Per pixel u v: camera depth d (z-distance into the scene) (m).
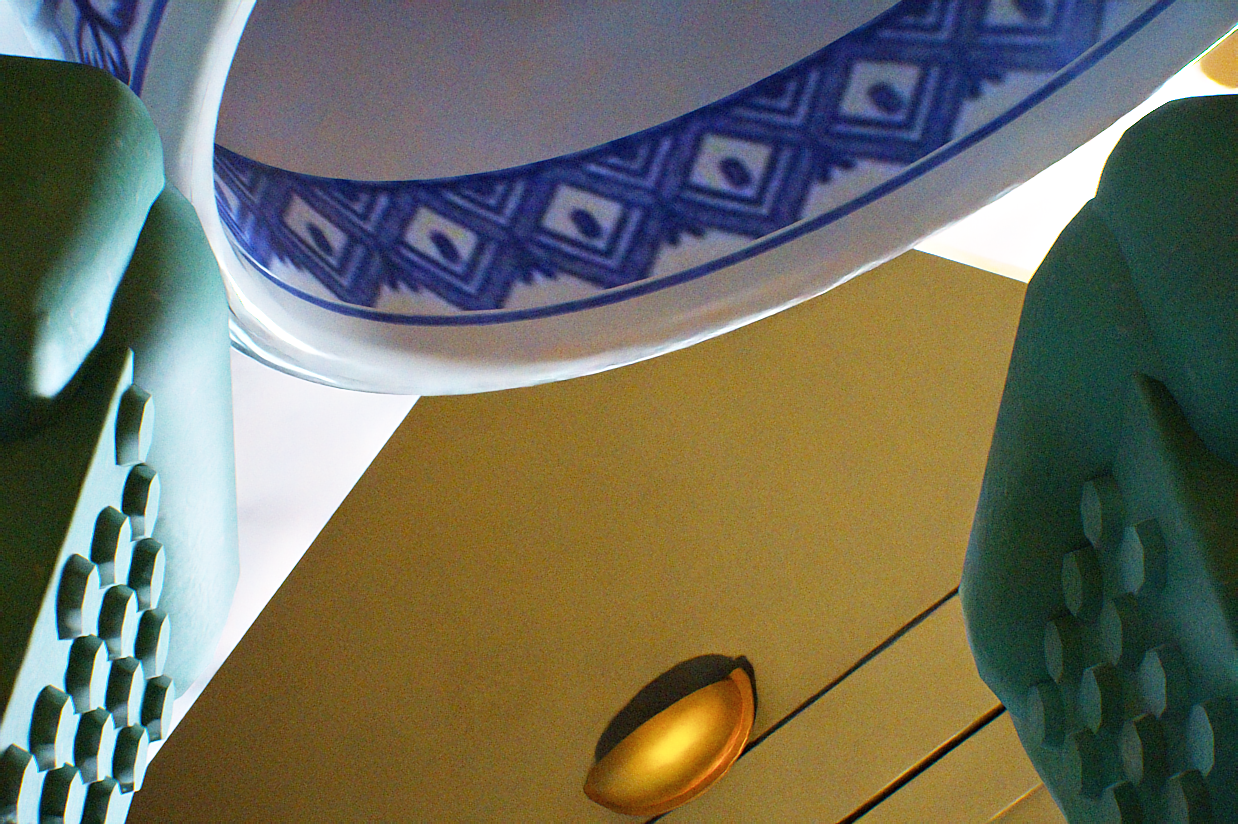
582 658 1.499
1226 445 0.103
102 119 0.104
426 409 1.557
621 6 0.196
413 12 0.191
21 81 0.103
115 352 0.105
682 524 1.480
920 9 0.195
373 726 1.553
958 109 0.193
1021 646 0.119
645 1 0.196
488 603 1.528
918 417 1.426
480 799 1.519
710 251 0.189
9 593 0.096
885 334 1.439
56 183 0.101
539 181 0.188
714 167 0.192
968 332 1.419
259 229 0.165
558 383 1.522
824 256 0.190
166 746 1.614
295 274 0.165
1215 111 0.106
